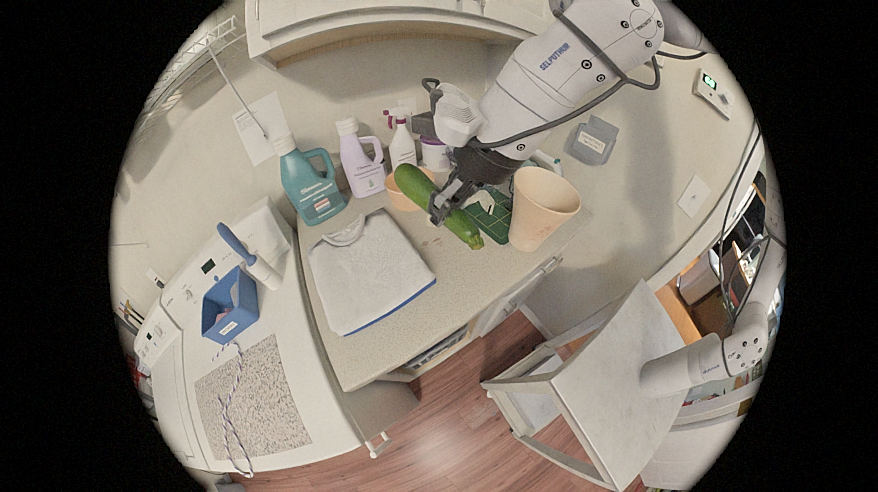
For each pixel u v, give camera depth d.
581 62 0.071
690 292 1.094
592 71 0.074
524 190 0.442
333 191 0.514
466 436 0.844
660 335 0.305
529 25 0.247
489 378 1.059
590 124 0.434
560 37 0.062
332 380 0.312
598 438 0.202
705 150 0.152
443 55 0.480
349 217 0.562
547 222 0.357
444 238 0.509
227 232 0.245
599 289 0.697
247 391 0.235
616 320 0.349
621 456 0.155
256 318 0.339
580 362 0.306
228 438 0.130
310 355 0.318
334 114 0.460
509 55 0.481
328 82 0.373
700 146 0.162
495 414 0.921
